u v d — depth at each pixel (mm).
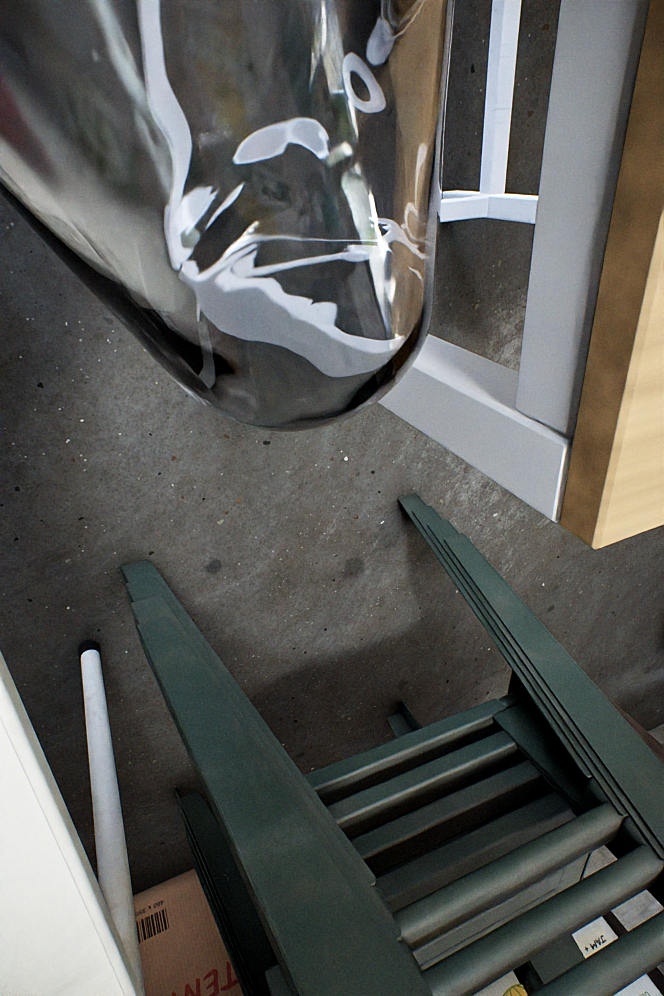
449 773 783
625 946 544
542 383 170
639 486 161
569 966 911
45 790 211
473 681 1551
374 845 701
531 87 885
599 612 1651
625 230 131
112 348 815
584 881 592
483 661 1527
